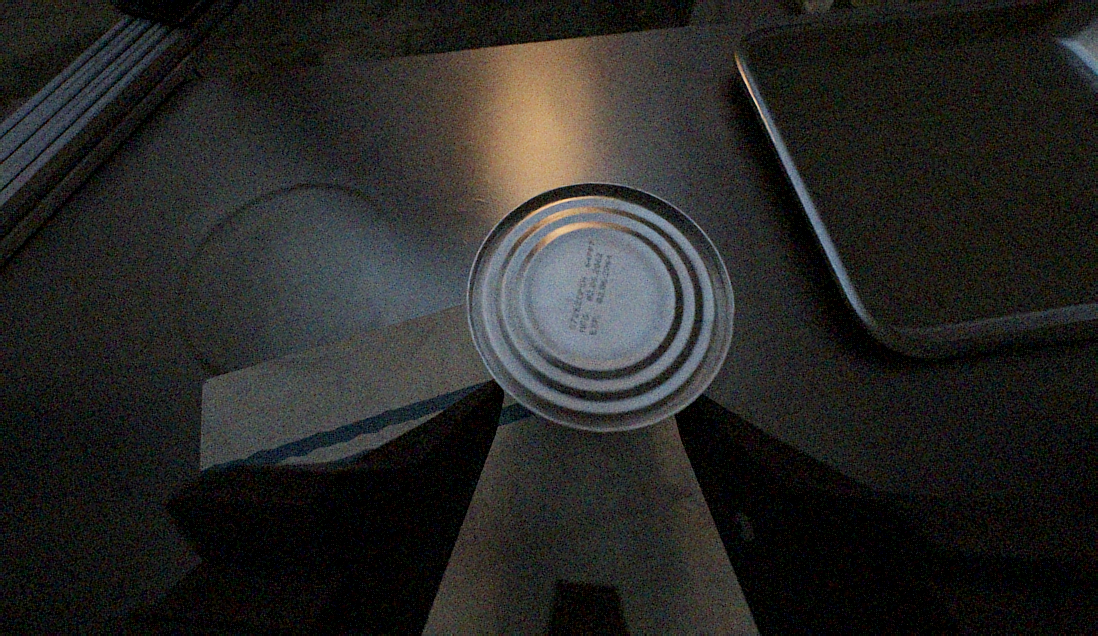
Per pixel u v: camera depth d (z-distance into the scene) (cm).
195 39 26.5
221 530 5.2
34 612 15.2
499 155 23.4
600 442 17.0
